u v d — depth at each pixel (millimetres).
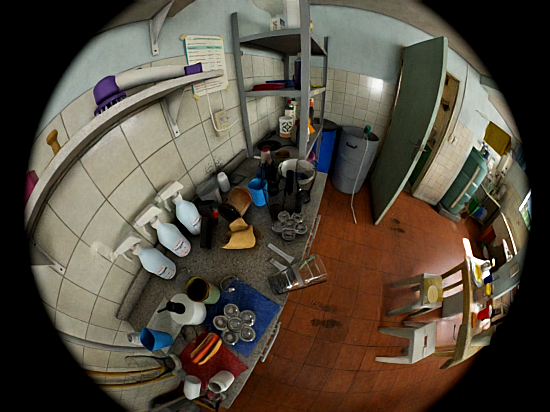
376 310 918
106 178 207
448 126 775
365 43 682
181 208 419
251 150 859
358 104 1322
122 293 266
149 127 290
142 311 295
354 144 1335
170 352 224
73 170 96
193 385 142
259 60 590
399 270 1118
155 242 425
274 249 475
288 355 766
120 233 278
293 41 446
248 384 570
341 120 1581
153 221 328
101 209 206
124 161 251
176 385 389
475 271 291
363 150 1328
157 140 337
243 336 276
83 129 54
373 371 518
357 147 1336
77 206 125
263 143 923
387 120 1278
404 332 510
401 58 598
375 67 868
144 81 148
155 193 393
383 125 1353
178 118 376
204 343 255
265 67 672
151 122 289
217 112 501
